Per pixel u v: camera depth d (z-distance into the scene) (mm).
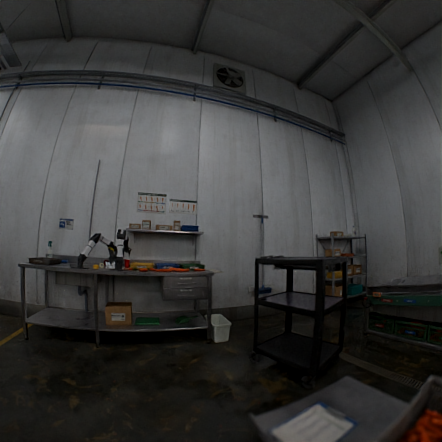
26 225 2160
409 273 2843
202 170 3158
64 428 622
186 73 3354
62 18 2074
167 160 2993
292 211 3630
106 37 2906
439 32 1601
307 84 4362
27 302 2007
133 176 2789
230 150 3385
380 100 3367
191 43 3364
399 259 3091
